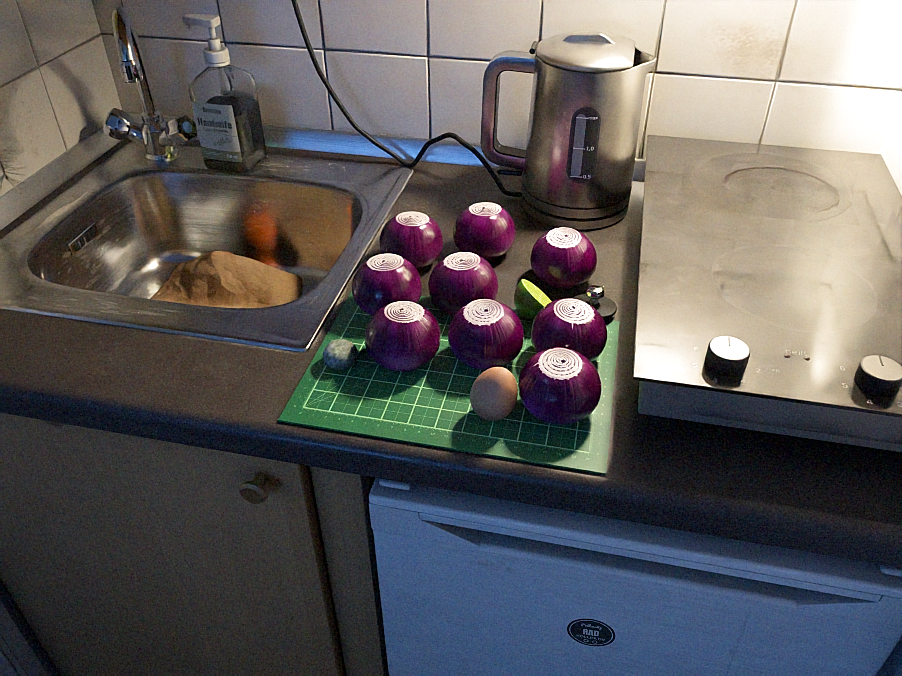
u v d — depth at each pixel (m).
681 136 1.046
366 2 1.031
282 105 1.152
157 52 1.145
